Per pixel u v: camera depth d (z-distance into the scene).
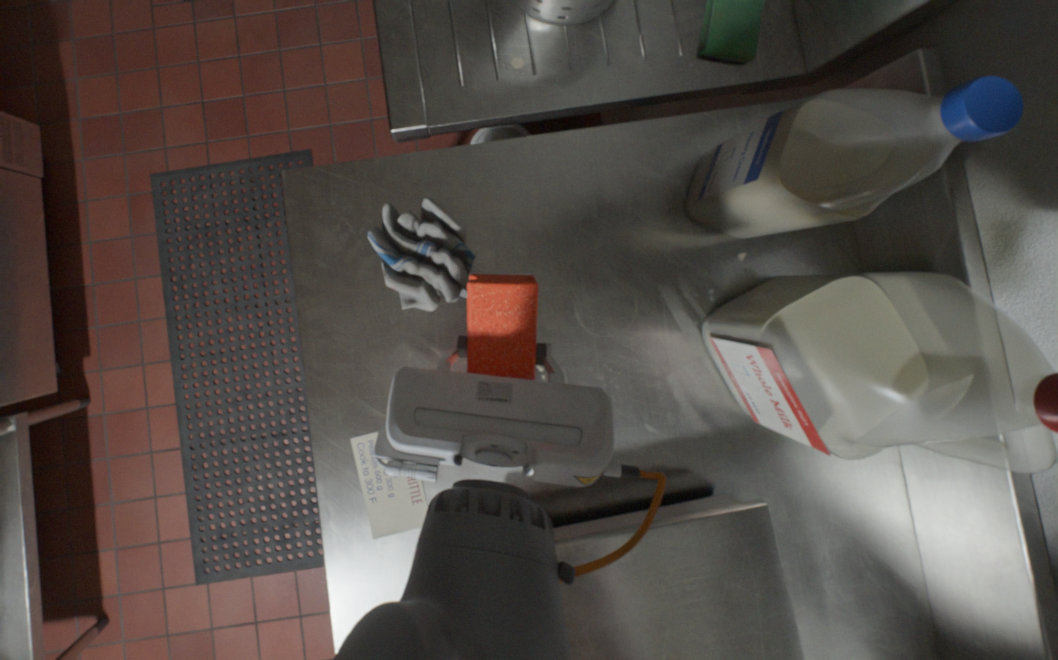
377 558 0.476
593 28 0.513
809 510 0.477
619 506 0.478
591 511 0.478
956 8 0.398
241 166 1.432
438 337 0.491
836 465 0.480
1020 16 0.356
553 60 0.511
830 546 0.474
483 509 0.260
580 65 0.511
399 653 0.188
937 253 0.414
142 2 1.475
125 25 1.471
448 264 0.445
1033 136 0.358
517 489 0.284
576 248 0.496
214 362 1.397
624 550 0.268
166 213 1.428
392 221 0.472
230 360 1.392
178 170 1.435
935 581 0.459
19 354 1.163
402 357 0.490
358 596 0.473
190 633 1.345
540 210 0.499
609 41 0.512
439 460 0.323
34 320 1.216
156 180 1.430
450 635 0.201
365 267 0.496
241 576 1.351
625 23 0.514
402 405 0.339
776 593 0.412
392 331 0.491
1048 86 0.346
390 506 0.478
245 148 1.441
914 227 0.432
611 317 0.491
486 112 0.508
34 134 1.299
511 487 0.282
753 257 0.495
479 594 0.222
